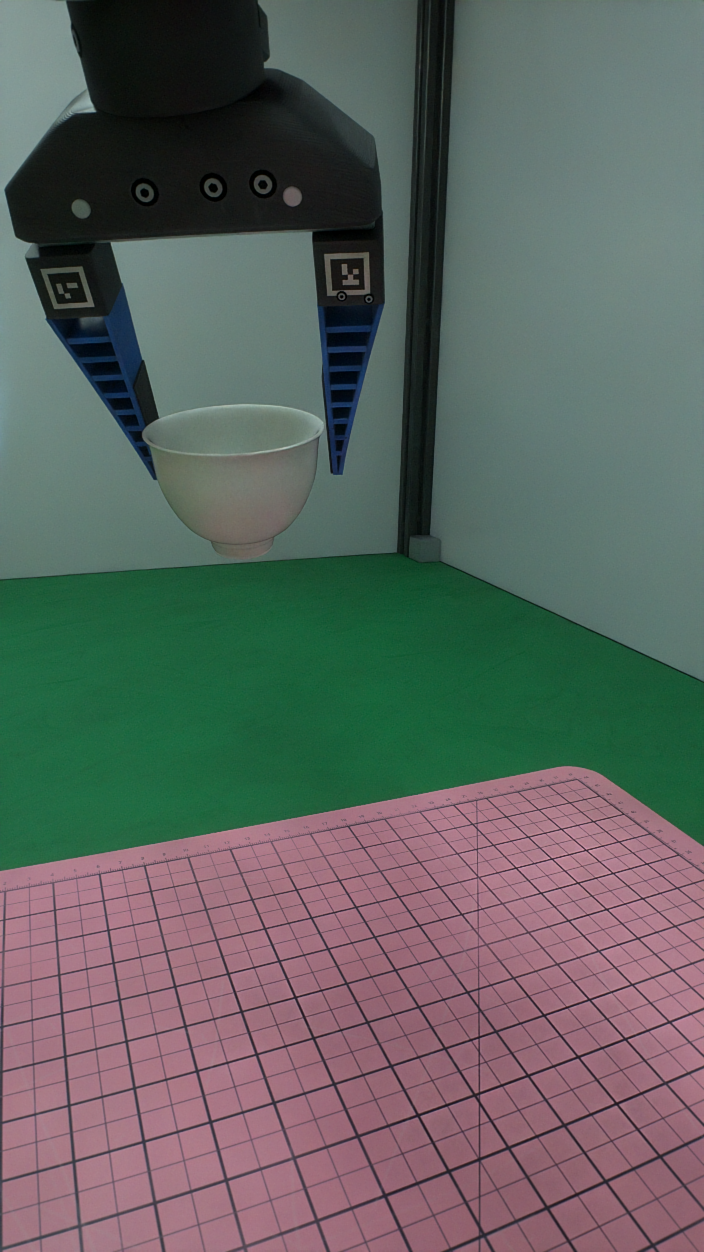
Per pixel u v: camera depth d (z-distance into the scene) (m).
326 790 0.539
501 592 1.059
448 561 1.208
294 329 1.116
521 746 0.611
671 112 0.711
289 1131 0.286
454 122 1.063
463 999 0.353
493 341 1.033
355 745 0.606
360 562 1.211
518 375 0.989
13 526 1.048
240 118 0.207
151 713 0.654
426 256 1.118
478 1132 0.287
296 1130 0.286
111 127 0.209
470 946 0.387
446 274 1.127
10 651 0.789
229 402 1.112
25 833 0.477
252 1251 0.242
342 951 0.382
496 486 1.062
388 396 1.201
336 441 0.313
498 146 0.974
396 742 0.613
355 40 1.029
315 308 1.119
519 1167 0.273
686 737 0.632
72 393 1.028
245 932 0.393
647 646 0.821
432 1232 0.250
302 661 0.783
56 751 0.583
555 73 0.856
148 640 0.833
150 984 0.356
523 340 0.971
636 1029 0.336
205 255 1.041
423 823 0.496
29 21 0.884
